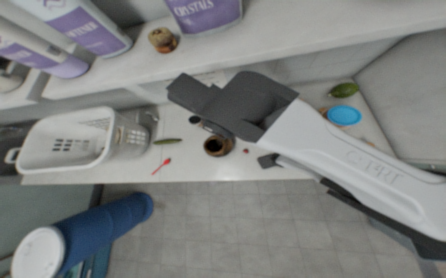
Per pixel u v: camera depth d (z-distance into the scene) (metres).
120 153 0.525
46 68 0.249
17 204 1.074
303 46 0.194
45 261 0.774
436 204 0.088
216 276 1.153
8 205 1.035
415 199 0.088
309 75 0.568
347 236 1.065
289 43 0.196
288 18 0.213
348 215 1.106
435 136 0.363
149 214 1.427
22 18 0.284
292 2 0.224
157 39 0.224
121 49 0.268
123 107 0.793
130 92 0.619
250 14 0.236
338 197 0.166
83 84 0.271
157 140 0.696
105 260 1.345
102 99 0.673
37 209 1.166
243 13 0.241
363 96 0.558
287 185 1.272
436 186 0.089
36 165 0.544
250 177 0.540
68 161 0.629
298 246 1.106
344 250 1.041
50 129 0.616
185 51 0.239
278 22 0.215
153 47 0.264
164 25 0.282
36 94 0.319
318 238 1.097
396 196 0.090
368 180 0.090
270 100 0.097
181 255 1.260
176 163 0.629
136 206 1.301
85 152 0.715
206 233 1.278
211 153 0.491
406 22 0.168
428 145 0.380
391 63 0.438
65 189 1.357
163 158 0.653
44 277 0.742
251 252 1.158
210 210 1.339
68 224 0.893
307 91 0.613
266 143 0.090
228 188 1.374
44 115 0.845
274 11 0.226
